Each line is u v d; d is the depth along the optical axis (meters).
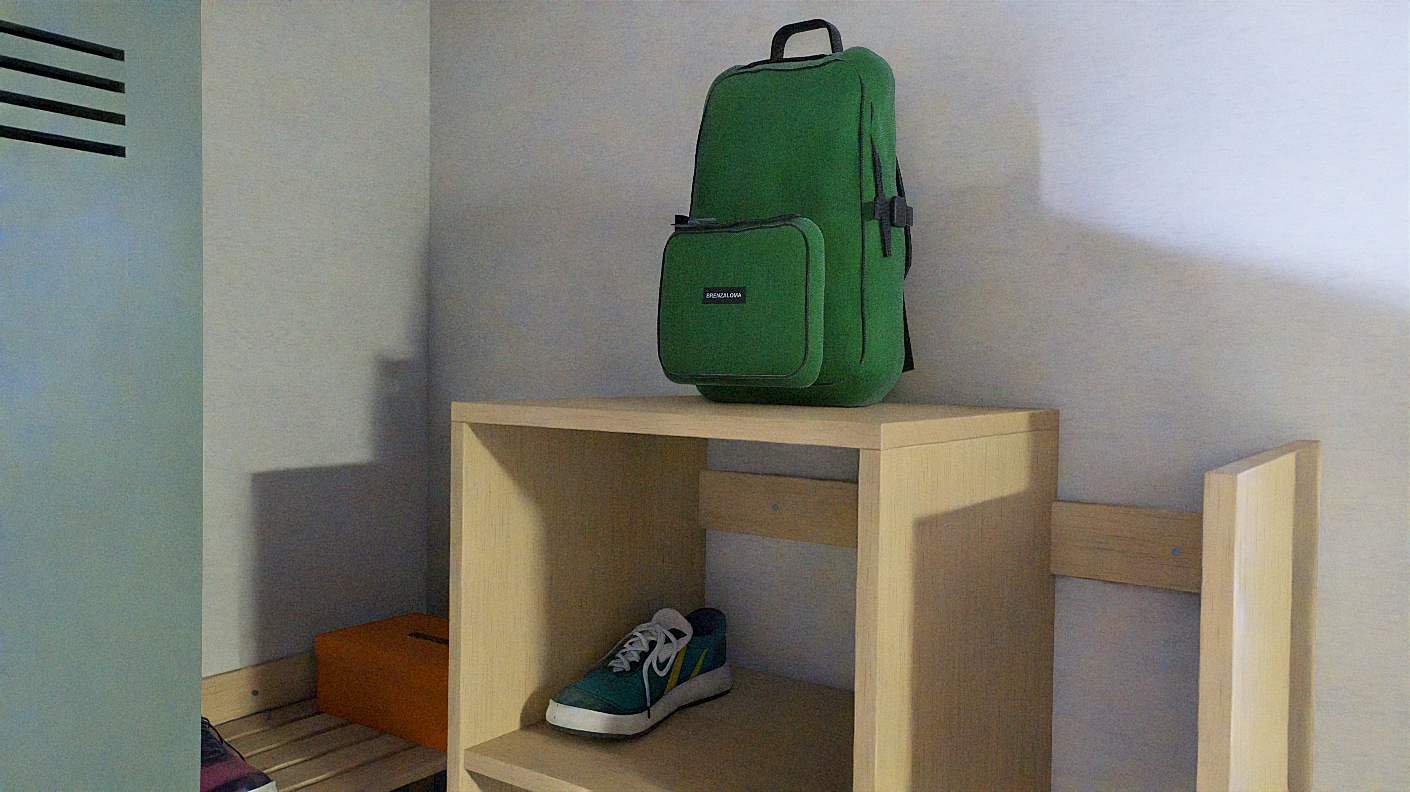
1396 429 0.891
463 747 0.982
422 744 1.267
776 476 1.207
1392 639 0.895
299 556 1.429
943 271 1.116
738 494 1.236
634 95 1.354
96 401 0.811
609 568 1.141
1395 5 0.888
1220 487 0.605
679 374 0.989
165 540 0.856
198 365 0.873
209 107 1.311
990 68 1.084
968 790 0.872
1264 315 0.945
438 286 1.577
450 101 1.554
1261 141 0.944
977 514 0.871
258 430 1.375
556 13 1.429
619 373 1.377
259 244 1.368
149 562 0.847
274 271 1.386
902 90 1.140
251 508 1.371
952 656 0.837
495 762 0.958
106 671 0.824
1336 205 0.912
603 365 1.393
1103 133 1.021
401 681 1.283
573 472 1.090
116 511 0.825
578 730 0.984
